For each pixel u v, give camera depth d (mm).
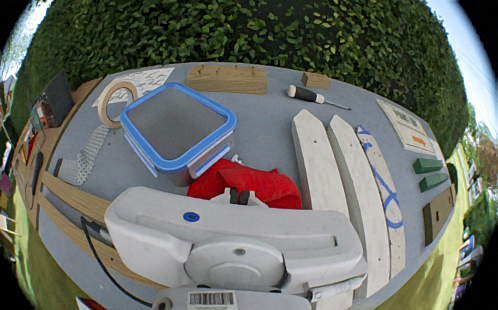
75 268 108
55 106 271
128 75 512
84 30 322
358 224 226
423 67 408
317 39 539
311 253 94
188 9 449
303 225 125
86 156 276
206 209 132
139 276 141
